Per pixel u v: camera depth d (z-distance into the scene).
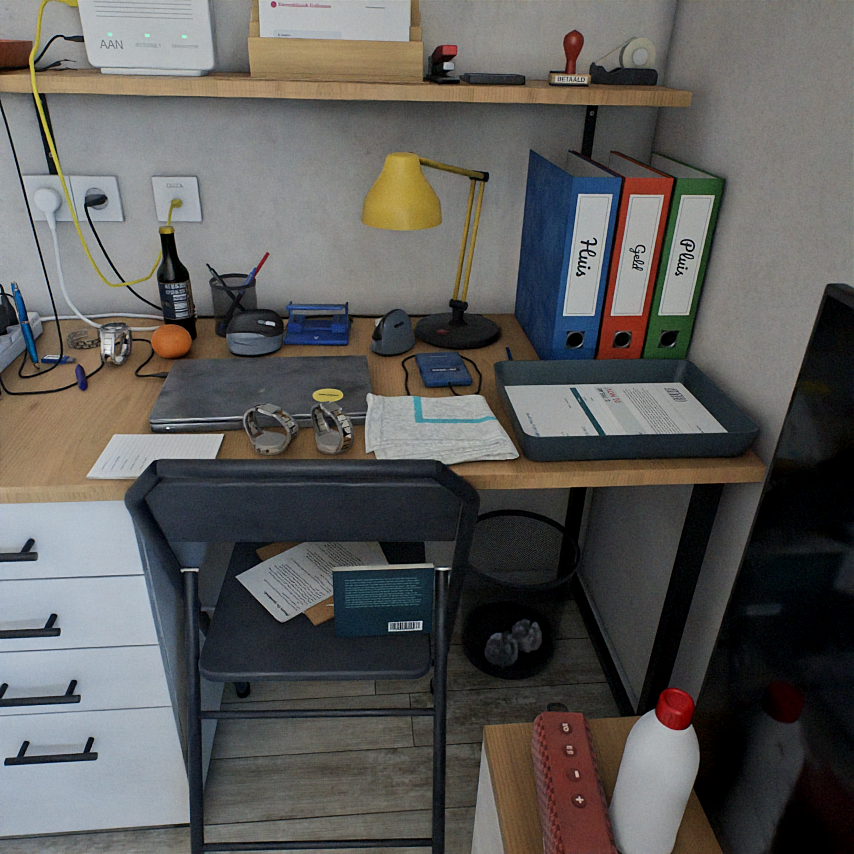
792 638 0.559
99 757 1.118
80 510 0.894
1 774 1.116
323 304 1.299
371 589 0.996
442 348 1.273
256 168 1.279
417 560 1.192
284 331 1.324
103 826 1.201
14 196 1.265
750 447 1.012
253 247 1.347
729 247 1.058
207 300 1.388
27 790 1.140
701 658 1.171
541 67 1.242
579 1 1.198
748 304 1.010
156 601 1.003
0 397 1.052
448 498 0.863
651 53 1.170
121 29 1.047
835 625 0.508
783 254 0.925
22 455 0.919
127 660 1.024
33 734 1.080
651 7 1.212
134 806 1.183
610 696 1.517
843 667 0.500
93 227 1.234
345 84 1.020
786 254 0.918
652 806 0.672
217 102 1.222
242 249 1.347
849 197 0.800
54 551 0.921
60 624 0.980
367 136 1.270
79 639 0.997
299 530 0.921
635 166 1.183
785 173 0.917
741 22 1.013
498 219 1.364
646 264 1.107
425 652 1.014
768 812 0.597
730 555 1.073
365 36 1.071
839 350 0.498
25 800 1.151
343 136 1.267
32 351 1.121
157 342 1.171
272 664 0.988
